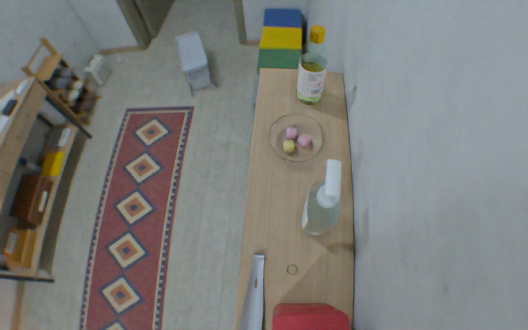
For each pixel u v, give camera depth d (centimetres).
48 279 150.6
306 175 57.7
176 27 256.5
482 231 16.3
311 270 49.8
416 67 27.8
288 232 53.0
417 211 27.3
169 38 249.4
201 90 217.8
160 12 251.2
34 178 153.5
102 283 156.5
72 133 182.4
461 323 16.6
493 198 15.4
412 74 29.0
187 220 174.3
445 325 18.7
